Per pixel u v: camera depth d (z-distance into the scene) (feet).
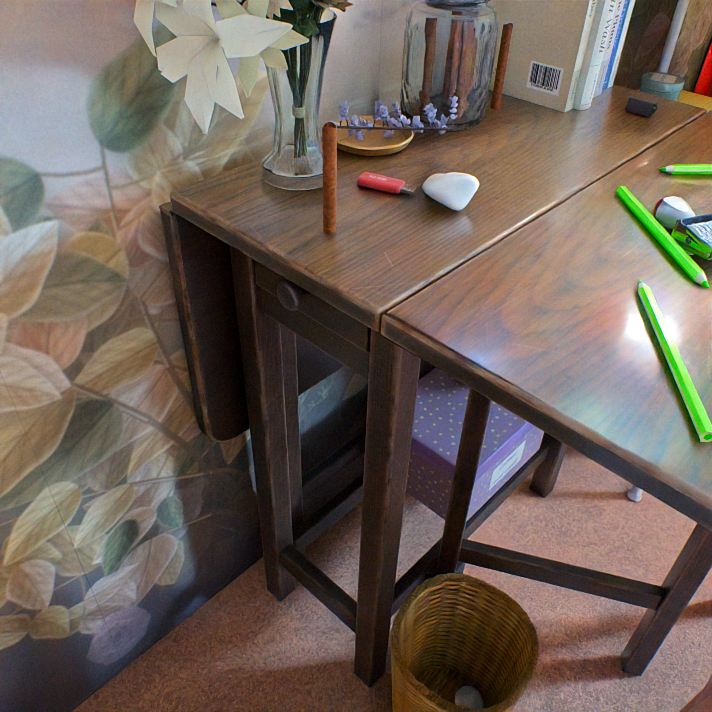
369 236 1.955
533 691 3.401
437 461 3.399
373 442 2.289
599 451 1.375
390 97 2.905
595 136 2.610
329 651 3.528
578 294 1.758
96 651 3.182
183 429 2.907
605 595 3.164
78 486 2.606
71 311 2.219
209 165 2.360
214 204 2.078
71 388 2.364
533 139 2.567
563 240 1.974
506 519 4.217
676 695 3.408
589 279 1.815
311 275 1.801
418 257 1.873
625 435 1.368
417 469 3.575
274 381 2.729
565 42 2.670
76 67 1.868
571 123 2.710
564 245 1.951
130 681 3.377
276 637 3.577
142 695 3.326
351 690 3.376
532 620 3.698
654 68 4.925
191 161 2.296
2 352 2.103
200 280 2.419
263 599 3.745
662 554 4.054
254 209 2.061
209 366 2.666
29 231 1.987
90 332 2.314
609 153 2.485
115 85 1.975
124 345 2.451
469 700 3.194
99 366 2.411
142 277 2.370
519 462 3.850
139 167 2.159
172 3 1.442
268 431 2.863
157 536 3.120
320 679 3.414
